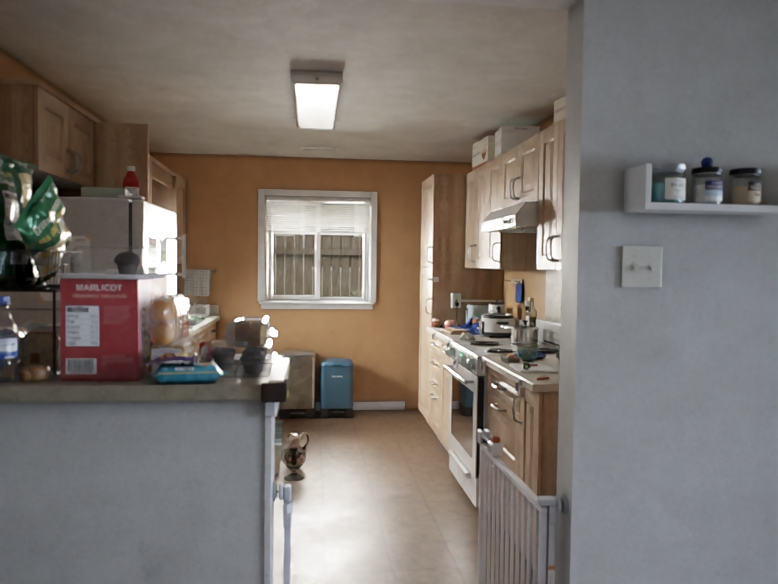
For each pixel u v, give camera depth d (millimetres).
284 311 6568
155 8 2741
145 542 1776
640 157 1888
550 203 3643
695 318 1926
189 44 3188
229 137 5539
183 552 1788
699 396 1938
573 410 1901
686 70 1892
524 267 4632
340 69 3563
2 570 1737
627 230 1892
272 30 2981
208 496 1790
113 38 3117
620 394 1910
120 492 1763
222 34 3042
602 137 1873
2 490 1729
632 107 1879
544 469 2982
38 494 1739
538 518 2007
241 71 3626
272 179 6502
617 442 1915
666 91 1888
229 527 1800
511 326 4821
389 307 6684
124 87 3993
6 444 1726
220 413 1784
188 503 1785
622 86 1873
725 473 1957
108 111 4639
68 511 1750
